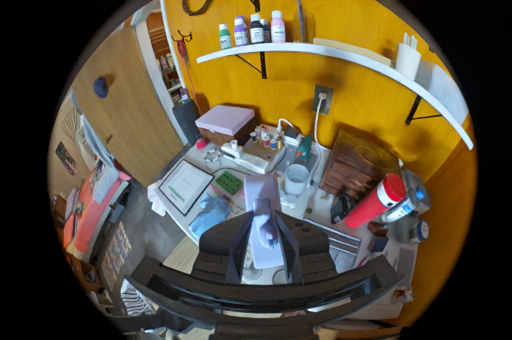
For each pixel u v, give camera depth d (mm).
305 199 414
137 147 1117
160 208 1121
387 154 298
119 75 524
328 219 362
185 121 644
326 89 372
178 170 535
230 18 275
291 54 337
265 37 281
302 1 151
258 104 593
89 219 549
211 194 455
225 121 517
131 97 801
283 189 445
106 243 779
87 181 913
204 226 324
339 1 99
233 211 408
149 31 584
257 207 142
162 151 1492
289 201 399
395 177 182
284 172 486
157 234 1012
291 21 231
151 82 958
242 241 101
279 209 158
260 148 576
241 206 419
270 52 362
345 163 297
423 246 164
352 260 263
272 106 563
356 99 335
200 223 339
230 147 492
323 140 550
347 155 309
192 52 476
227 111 576
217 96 679
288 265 82
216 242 62
